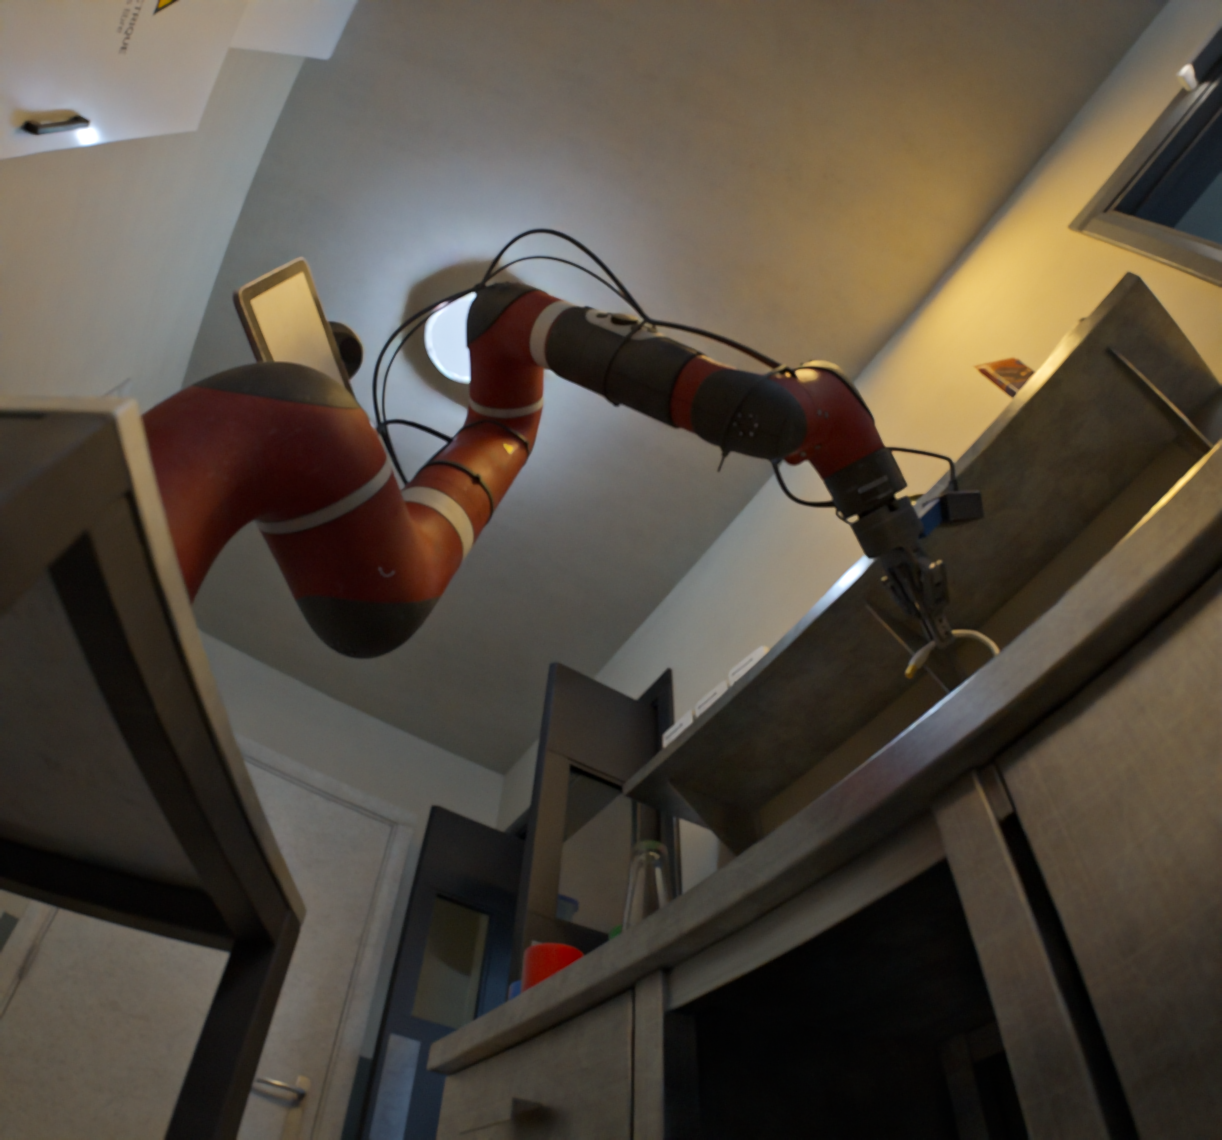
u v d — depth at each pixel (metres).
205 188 1.415
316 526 0.568
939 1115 0.655
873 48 1.416
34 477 0.185
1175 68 1.155
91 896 0.398
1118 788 0.317
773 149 1.577
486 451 0.875
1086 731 0.352
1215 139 1.090
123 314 1.381
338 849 2.266
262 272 1.772
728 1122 0.537
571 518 2.208
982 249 1.609
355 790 2.460
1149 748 0.312
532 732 2.773
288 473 0.531
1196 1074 0.210
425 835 2.253
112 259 1.210
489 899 2.195
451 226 1.711
